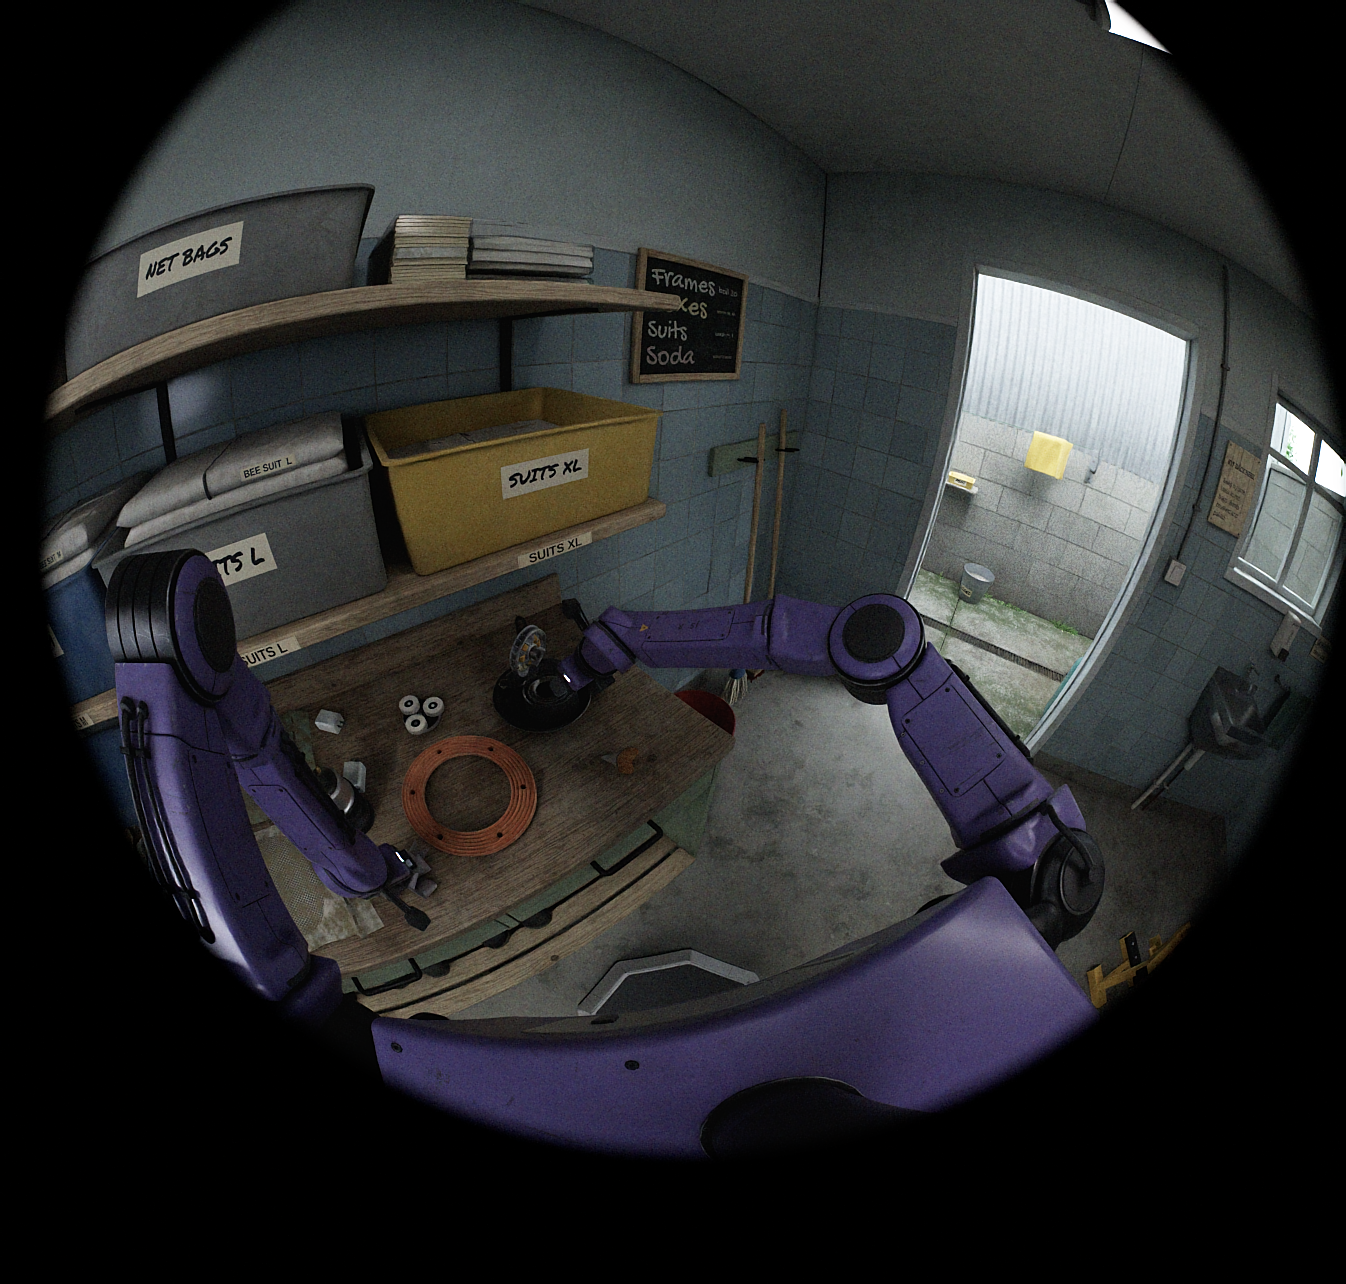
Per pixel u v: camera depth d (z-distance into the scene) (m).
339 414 0.487
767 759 1.531
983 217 1.016
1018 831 0.151
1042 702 1.650
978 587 2.567
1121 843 0.630
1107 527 1.944
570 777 0.599
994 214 0.980
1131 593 0.929
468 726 0.653
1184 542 0.716
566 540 0.548
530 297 0.393
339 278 0.242
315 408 0.497
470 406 0.726
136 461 0.194
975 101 0.521
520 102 0.511
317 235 0.202
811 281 1.533
